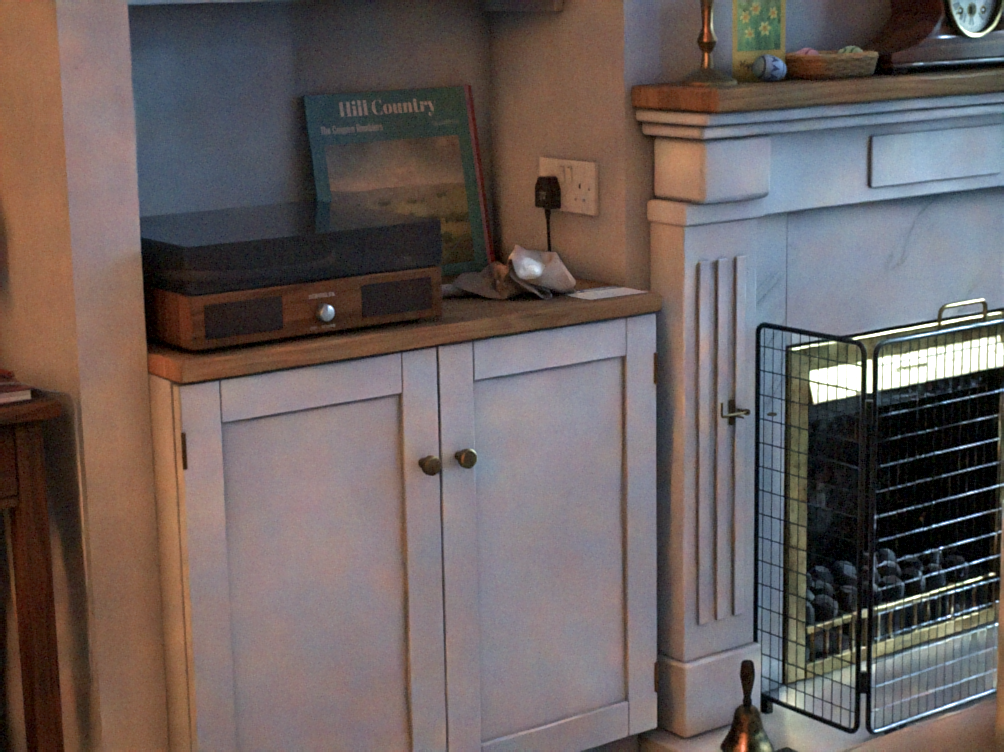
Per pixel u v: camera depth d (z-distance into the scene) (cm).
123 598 272.4
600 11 313.8
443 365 288.9
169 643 276.0
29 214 269.5
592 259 324.0
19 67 265.5
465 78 336.9
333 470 281.1
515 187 338.3
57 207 261.7
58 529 276.3
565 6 320.7
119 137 261.5
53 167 261.0
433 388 288.4
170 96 304.5
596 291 312.3
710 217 313.7
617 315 305.5
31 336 274.7
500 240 343.9
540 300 305.3
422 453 289.0
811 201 329.8
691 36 318.3
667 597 328.2
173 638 274.7
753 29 314.3
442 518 293.3
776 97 303.5
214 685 273.8
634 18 310.7
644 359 312.1
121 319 265.7
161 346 273.4
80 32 256.0
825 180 331.0
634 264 318.5
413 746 296.5
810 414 349.2
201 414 266.0
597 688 318.0
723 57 323.1
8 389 257.8
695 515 323.5
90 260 261.7
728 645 332.8
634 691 321.9
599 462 310.9
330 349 275.1
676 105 303.8
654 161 316.6
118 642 273.0
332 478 281.2
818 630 354.1
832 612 358.4
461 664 299.5
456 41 334.7
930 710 331.0
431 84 333.0
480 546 299.2
